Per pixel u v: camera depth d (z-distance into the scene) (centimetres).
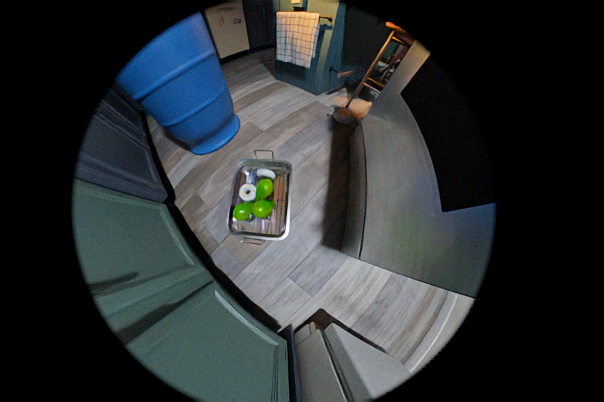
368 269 49.2
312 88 72.7
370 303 44.8
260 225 53.8
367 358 17.9
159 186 41.4
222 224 53.7
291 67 65.0
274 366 18.7
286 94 76.3
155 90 18.5
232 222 52.0
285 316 44.4
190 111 33.6
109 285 7.6
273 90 77.9
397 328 38.8
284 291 47.4
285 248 51.8
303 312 44.9
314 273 49.3
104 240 10.8
